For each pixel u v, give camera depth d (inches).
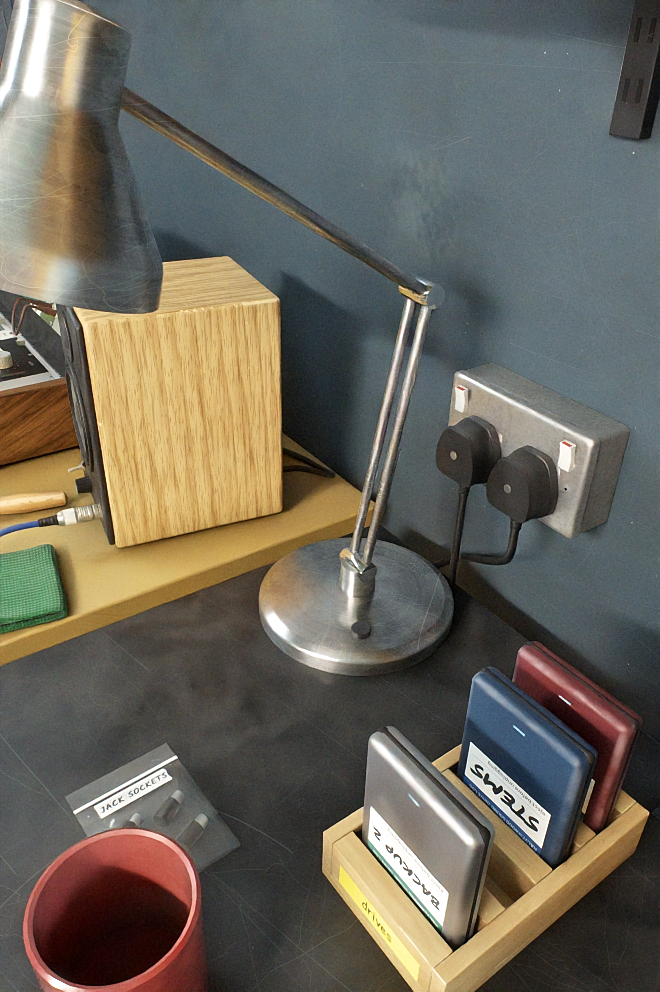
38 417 35.00
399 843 16.56
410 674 24.50
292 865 19.03
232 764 21.50
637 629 24.53
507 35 22.19
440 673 24.57
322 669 24.55
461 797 15.09
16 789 20.69
